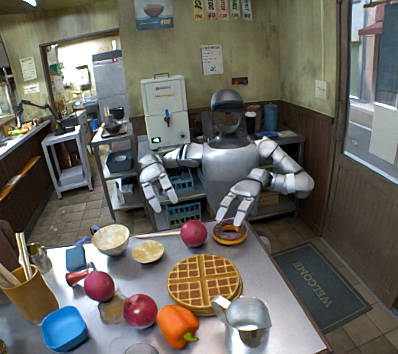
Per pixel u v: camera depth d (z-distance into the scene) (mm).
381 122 1255
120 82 5249
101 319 523
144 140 2171
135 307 481
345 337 1212
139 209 2714
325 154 1814
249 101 2261
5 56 2578
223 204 733
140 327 477
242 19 1929
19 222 2173
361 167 1475
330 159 1769
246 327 492
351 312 1351
